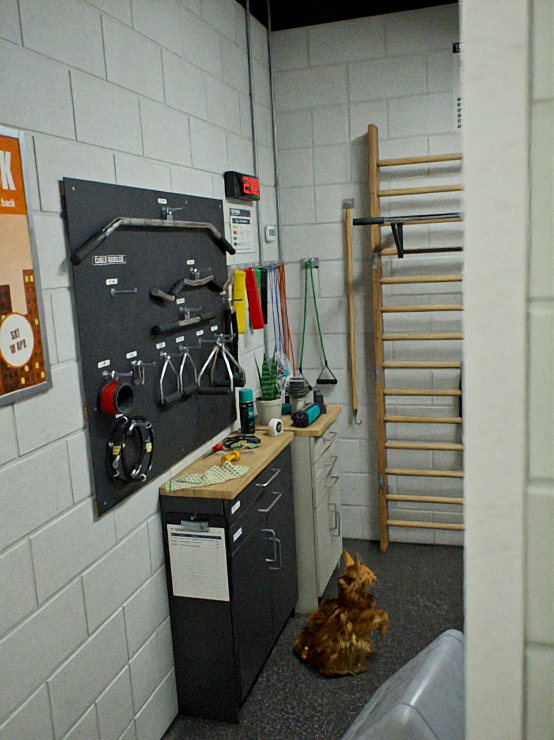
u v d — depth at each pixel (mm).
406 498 3829
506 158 721
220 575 2438
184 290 2629
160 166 2475
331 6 3588
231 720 2549
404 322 3776
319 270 3862
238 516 2482
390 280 3636
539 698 830
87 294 2000
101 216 2072
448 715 1340
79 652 1991
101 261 2071
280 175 3829
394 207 3680
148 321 2355
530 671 828
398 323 3787
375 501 4014
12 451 1714
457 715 1356
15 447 1731
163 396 2462
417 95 3549
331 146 3723
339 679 2775
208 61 2894
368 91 3611
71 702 1953
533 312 754
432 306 3600
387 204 3689
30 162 1781
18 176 1719
